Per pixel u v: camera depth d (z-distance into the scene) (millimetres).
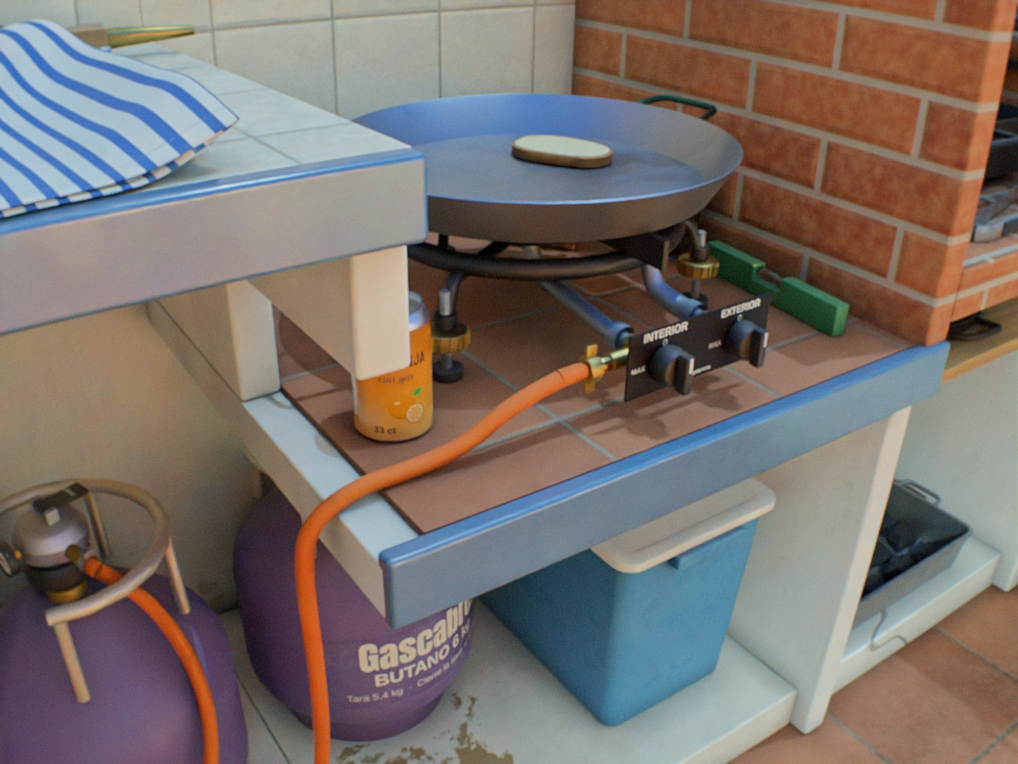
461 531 681
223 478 1303
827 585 1177
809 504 1169
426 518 696
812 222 1048
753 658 1327
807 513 1176
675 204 813
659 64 1180
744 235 1141
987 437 1509
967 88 843
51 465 1148
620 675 1157
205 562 1345
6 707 849
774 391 876
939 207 906
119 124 495
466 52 1220
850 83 952
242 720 1035
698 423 822
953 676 1380
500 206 769
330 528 734
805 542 1191
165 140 477
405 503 712
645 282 902
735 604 1342
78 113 550
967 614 1504
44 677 854
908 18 873
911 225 940
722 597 1207
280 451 794
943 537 1522
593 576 1114
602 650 1152
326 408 837
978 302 993
